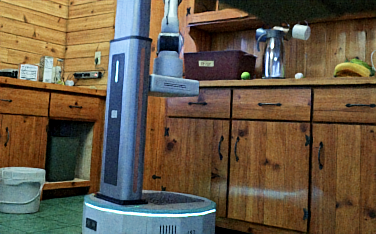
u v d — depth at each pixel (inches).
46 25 171.20
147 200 85.44
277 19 18.38
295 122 97.34
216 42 134.55
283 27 110.76
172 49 90.15
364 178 87.00
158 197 89.91
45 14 170.91
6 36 158.14
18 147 133.22
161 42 89.82
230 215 103.54
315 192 92.39
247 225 101.61
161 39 89.90
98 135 158.78
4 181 118.24
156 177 142.64
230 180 104.47
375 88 87.52
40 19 169.15
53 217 116.30
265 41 113.35
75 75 168.42
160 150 142.88
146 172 145.39
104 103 161.21
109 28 163.87
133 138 80.91
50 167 146.64
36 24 167.77
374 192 85.67
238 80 105.29
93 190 156.64
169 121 116.98
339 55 112.18
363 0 15.38
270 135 99.65
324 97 93.30
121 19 86.66
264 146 100.24
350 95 90.20
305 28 106.73
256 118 102.12
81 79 170.18
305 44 117.79
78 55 172.66
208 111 110.08
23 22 163.60
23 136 134.57
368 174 86.65
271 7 16.70
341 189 89.36
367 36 108.61
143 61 82.81
